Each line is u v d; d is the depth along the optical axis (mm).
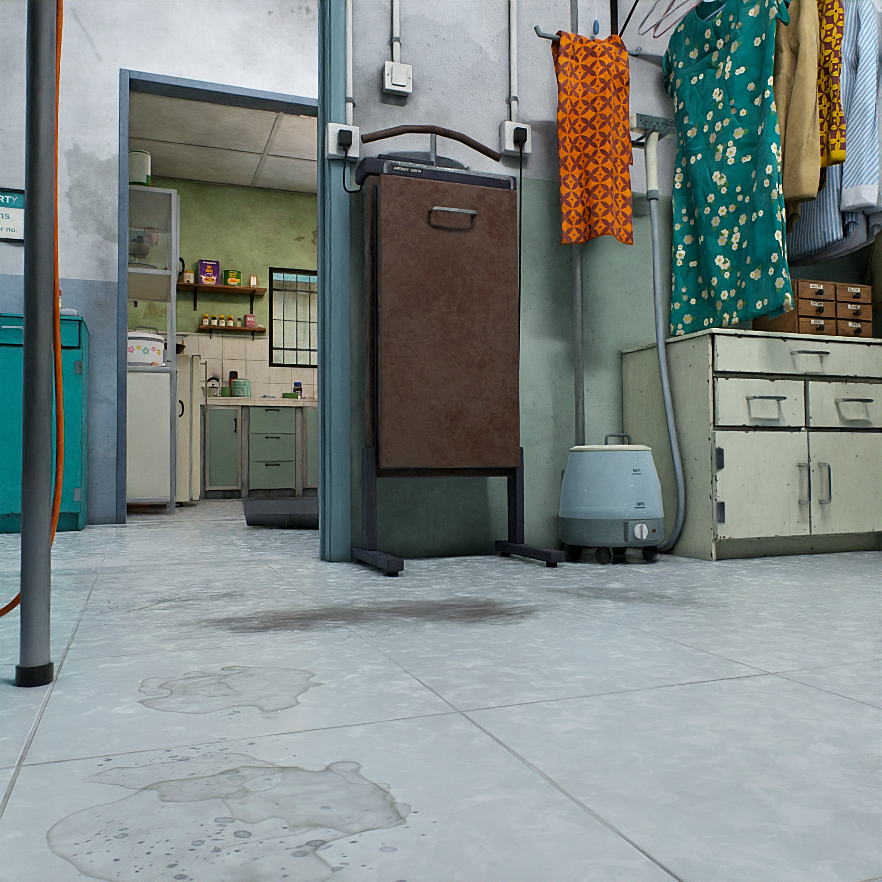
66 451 3203
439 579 1777
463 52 2320
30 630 929
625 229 2213
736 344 2102
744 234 2207
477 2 2342
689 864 503
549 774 651
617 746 715
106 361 3639
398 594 1573
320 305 2190
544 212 2395
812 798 601
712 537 2073
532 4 2406
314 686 918
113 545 2622
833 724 770
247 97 3918
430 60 2283
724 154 2256
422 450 2026
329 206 2164
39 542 936
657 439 2294
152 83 3768
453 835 545
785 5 2103
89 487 3595
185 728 773
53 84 967
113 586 1709
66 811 588
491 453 2092
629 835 543
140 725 783
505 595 1551
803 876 487
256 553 2345
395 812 582
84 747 722
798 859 508
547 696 871
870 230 2303
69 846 533
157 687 918
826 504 2188
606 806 589
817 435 2186
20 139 3548
